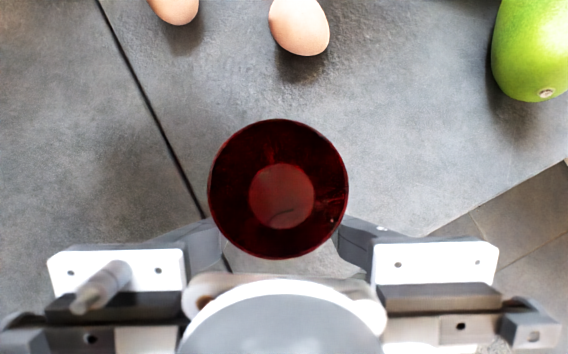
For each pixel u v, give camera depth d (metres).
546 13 0.166
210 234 0.135
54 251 0.214
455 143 0.222
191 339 0.054
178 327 0.078
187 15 0.214
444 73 0.228
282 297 0.055
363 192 0.218
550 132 0.223
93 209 0.218
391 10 0.235
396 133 0.223
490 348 1.054
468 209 0.217
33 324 0.078
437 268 0.088
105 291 0.071
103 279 0.072
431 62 0.230
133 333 0.075
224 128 0.224
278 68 0.230
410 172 0.220
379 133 0.223
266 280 0.069
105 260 0.082
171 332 0.075
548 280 1.080
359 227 0.134
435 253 0.086
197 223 0.144
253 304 0.054
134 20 0.235
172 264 0.084
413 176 0.219
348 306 0.060
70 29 0.234
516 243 1.095
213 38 0.233
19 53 0.232
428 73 0.229
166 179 0.220
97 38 0.233
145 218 0.217
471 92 0.227
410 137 0.223
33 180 0.220
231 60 0.230
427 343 0.071
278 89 0.228
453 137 0.223
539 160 0.220
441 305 0.082
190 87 0.228
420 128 0.224
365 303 0.064
